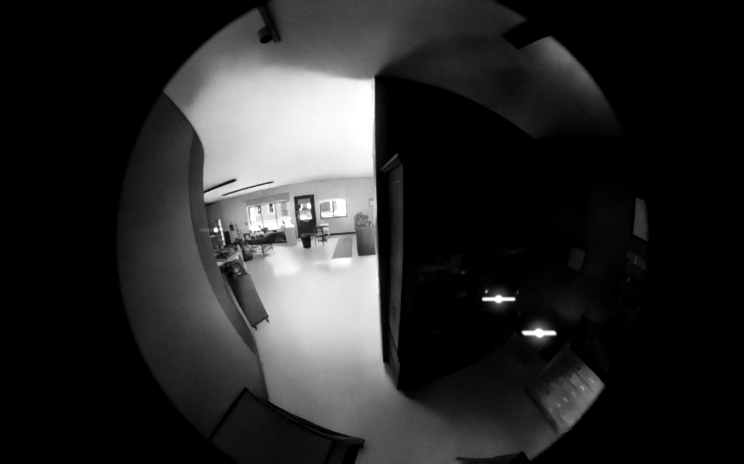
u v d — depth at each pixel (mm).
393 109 767
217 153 1021
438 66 485
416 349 933
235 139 970
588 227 533
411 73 604
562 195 841
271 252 5209
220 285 1096
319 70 502
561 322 757
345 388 1105
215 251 2897
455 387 1009
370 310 2459
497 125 896
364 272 3803
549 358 713
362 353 1614
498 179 665
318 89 716
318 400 898
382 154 858
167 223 274
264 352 1327
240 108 544
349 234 7594
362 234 4695
